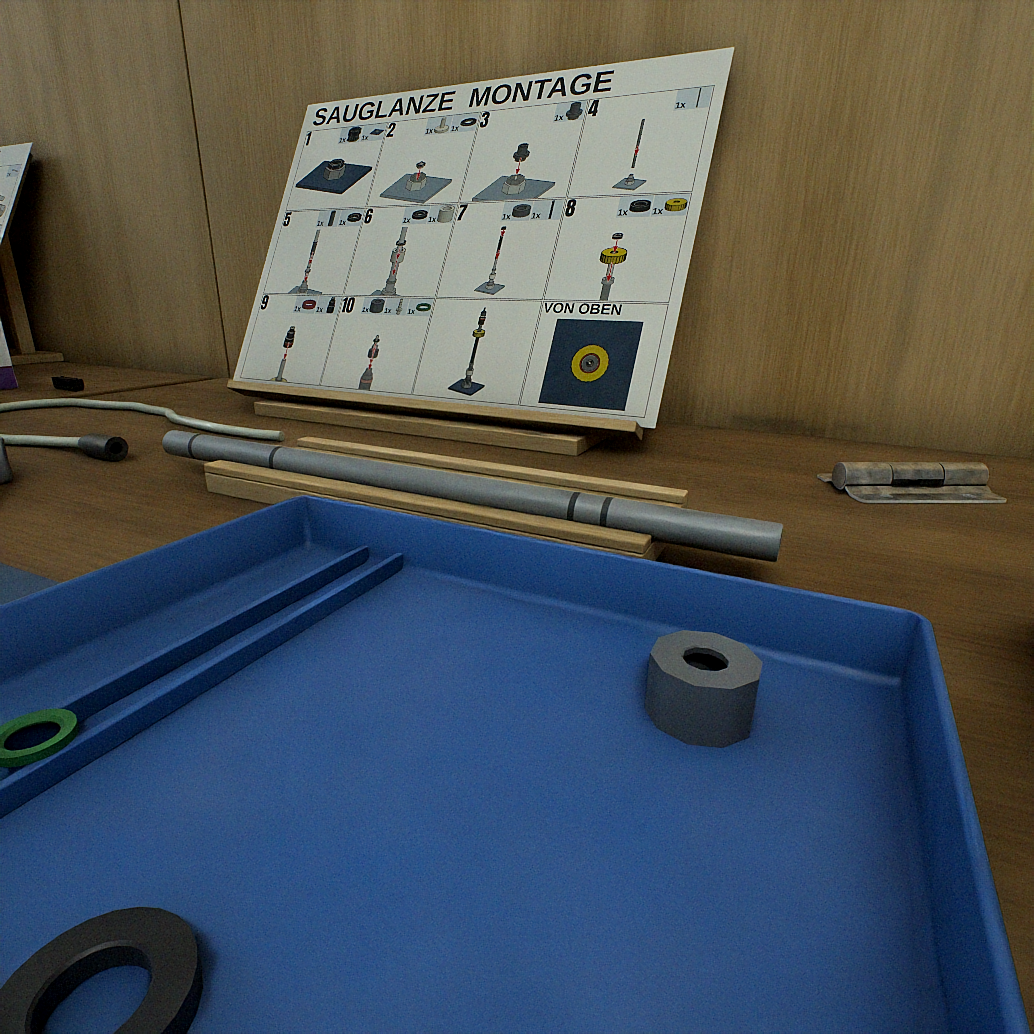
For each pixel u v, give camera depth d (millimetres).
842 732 173
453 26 588
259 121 710
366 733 170
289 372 603
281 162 713
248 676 194
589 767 159
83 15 774
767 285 538
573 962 113
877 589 266
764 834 140
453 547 254
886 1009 106
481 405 516
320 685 190
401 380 551
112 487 383
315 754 162
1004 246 464
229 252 785
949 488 390
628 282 484
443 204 566
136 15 740
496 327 523
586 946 116
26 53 835
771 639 208
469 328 533
